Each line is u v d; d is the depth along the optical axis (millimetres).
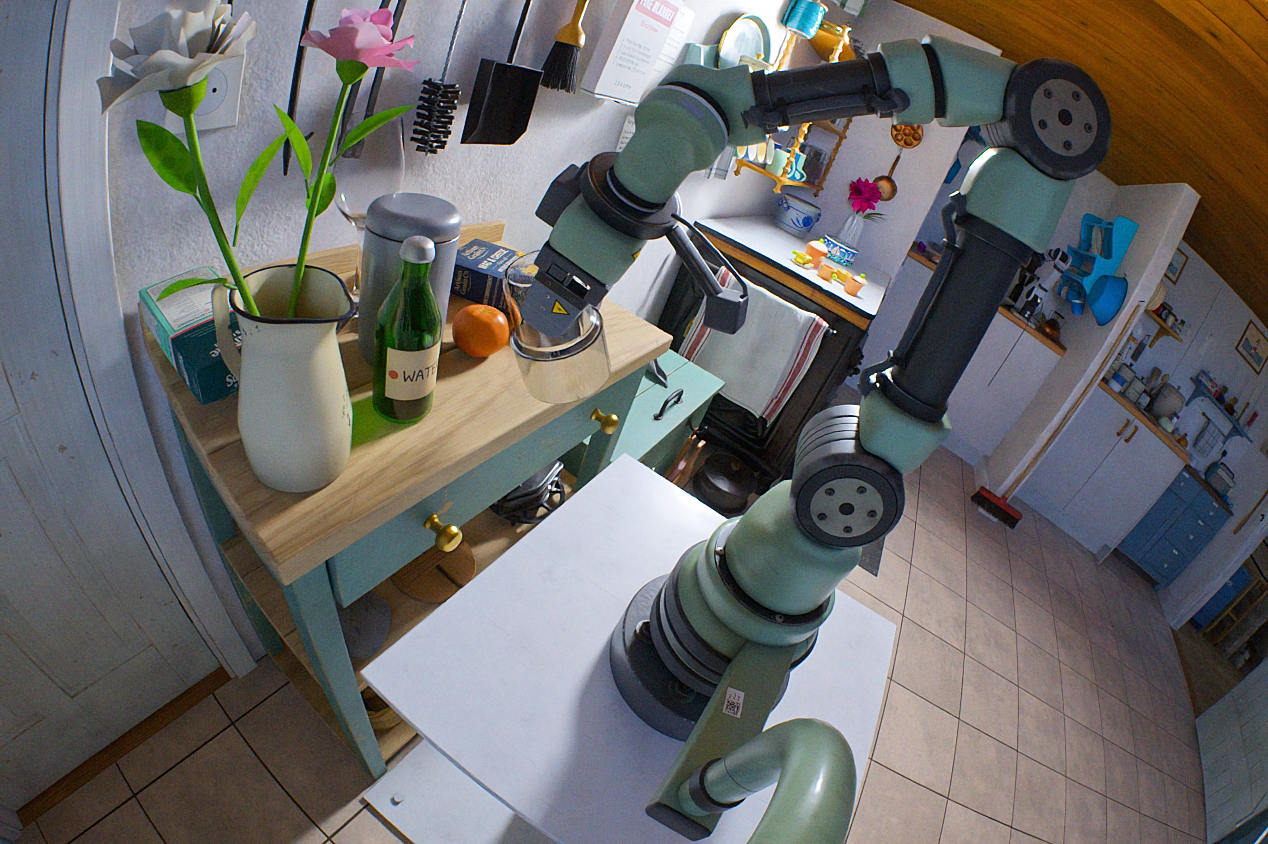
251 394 284
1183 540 2116
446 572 688
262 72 364
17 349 257
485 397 506
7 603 280
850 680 517
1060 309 2445
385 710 712
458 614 447
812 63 1642
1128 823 879
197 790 535
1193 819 818
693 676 385
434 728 351
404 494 382
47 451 327
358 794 697
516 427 491
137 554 503
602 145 961
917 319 266
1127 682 1523
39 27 126
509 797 325
